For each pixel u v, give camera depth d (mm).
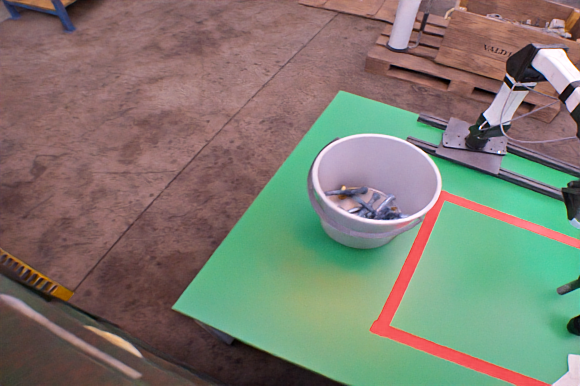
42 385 432
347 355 893
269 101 2407
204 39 2794
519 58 872
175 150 2177
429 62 2450
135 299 1683
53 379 437
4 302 493
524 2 2250
